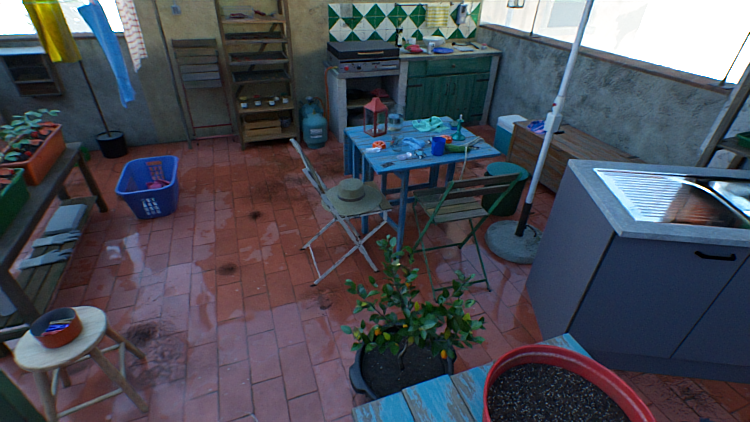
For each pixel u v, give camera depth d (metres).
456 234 2.785
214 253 2.545
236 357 1.896
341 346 1.963
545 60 3.656
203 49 3.563
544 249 2.102
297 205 3.055
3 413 0.988
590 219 1.621
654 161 2.847
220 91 3.914
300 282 2.339
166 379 1.790
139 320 2.071
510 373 0.932
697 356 1.748
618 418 0.845
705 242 1.372
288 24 3.396
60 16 1.937
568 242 1.813
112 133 3.701
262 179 3.394
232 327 2.047
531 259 2.510
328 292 2.275
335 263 2.285
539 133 3.258
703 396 1.785
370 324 2.085
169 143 3.979
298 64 4.035
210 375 1.812
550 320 1.949
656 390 1.804
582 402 0.875
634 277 1.530
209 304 2.176
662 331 1.682
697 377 1.858
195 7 3.461
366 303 1.331
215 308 2.152
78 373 1.805
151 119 3.836
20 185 1.962
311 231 2.773
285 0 3.288
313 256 2.464
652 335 1.703
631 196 1.588
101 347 1.926
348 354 1.924
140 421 1.629
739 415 1.715
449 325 1.354
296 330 2.040
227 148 3.912
